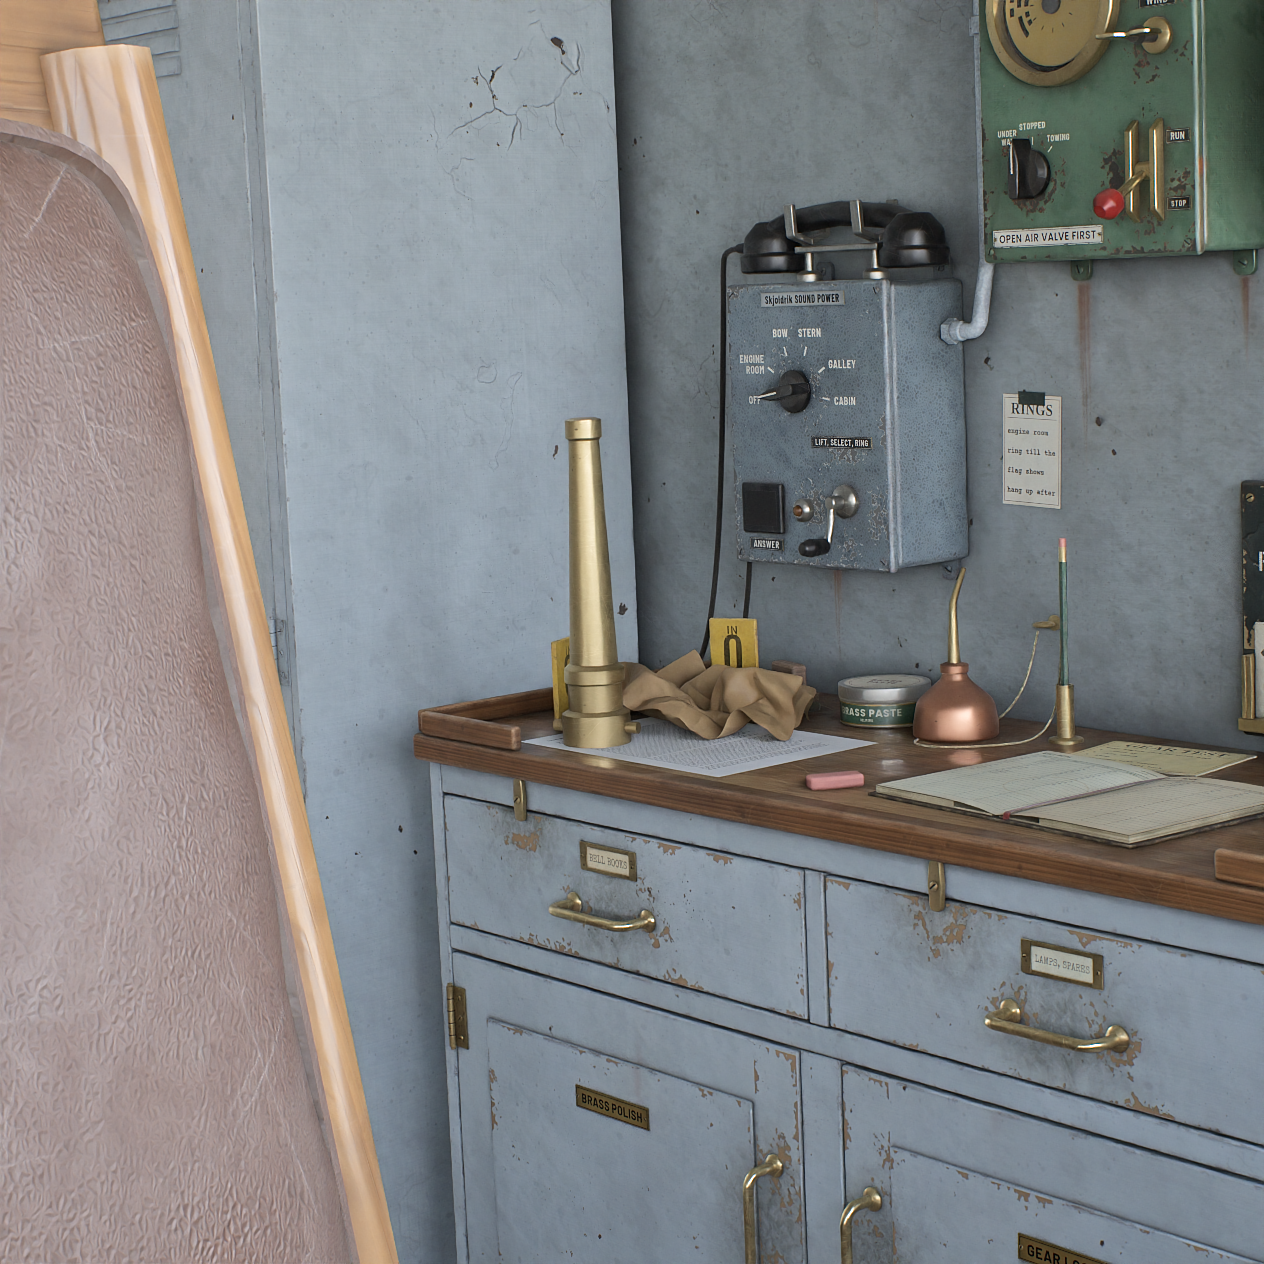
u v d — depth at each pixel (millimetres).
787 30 2712
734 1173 2346
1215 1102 1912
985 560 2588
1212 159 2214
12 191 435
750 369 2644
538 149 2831
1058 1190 2045
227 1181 441
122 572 440
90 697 427
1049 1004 2028
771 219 2765
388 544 2742
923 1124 2154
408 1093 2816
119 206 471
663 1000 2401
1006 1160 2085
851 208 2546
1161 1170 1960
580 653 2503
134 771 434
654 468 2965
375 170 2694
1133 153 2238
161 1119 428
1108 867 1941
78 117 490
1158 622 2428
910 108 2591
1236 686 2367
